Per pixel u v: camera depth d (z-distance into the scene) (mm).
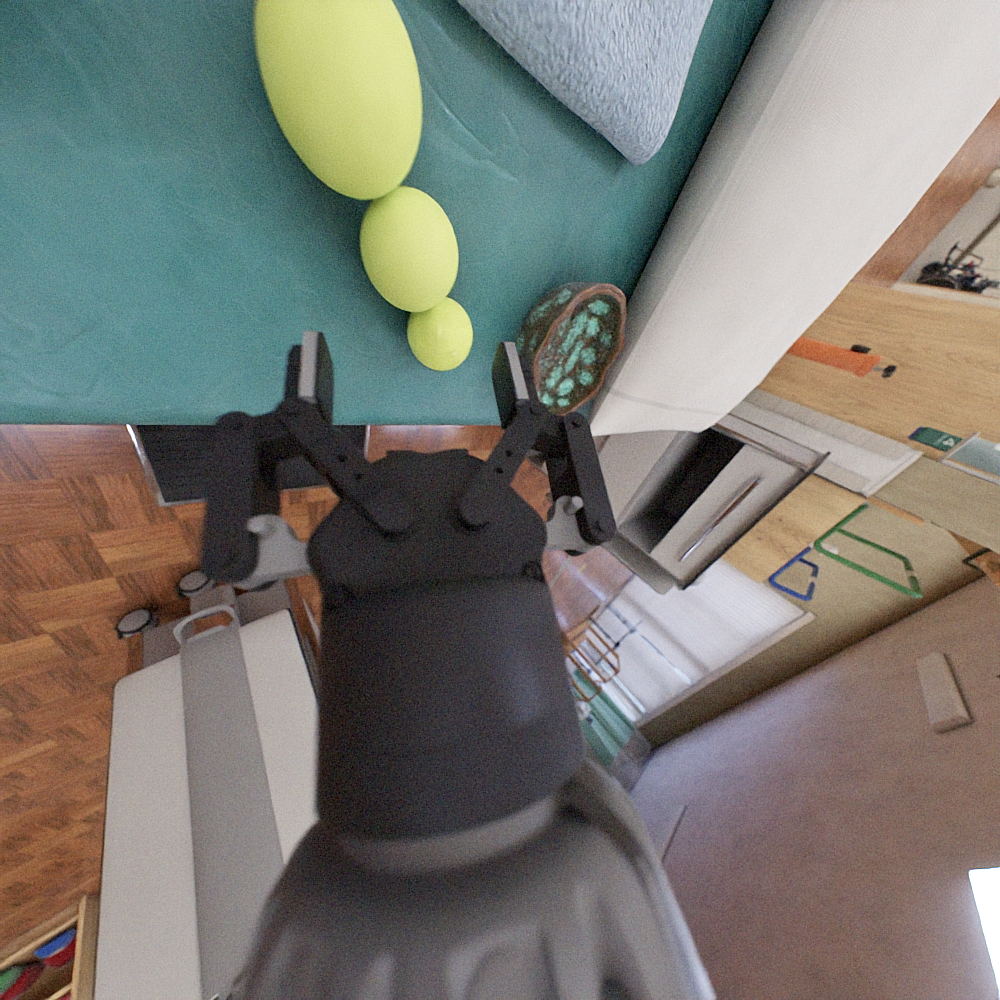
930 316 1263
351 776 63
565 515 124
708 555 877
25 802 1073
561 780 66
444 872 58
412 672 66
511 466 113
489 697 65
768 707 5317
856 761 3169
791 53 222
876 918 2085
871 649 4463
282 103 117
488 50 168
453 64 164
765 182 249
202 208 146
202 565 87
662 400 379
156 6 112
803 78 221
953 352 1238
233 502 95
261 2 105
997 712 2543
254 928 462
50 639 796
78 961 1568
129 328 156
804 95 224
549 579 3256
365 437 709
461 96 173
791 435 1080
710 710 6684
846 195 266
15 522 623
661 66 201
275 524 102
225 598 863
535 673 73
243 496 97
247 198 152
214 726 625
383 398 260
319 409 123
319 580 95
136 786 562
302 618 915
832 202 264
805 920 2384
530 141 206
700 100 257
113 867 495
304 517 1014
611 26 173
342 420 255
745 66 250
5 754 920
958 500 860
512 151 203
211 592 868
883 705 3486
